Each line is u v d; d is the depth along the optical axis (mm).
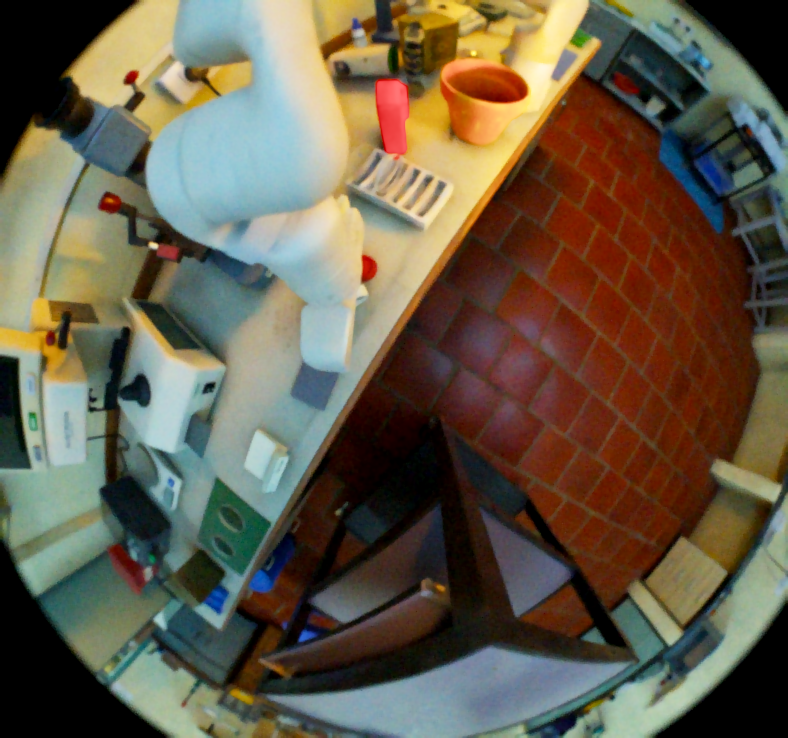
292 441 426
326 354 275
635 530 1199
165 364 305
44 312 119
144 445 416
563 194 1147
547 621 1252
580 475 1203
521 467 1214
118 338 257
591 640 1076
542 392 1196
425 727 189
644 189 1110
